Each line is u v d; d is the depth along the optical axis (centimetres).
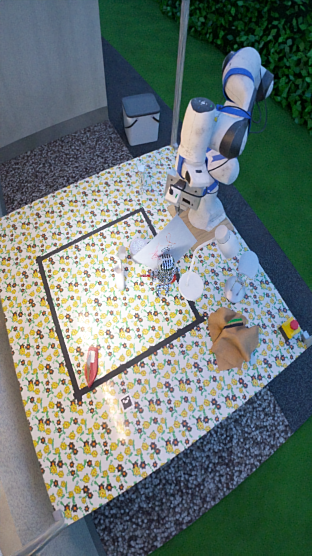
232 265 129.7
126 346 110.8
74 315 115.9
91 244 132.4
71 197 145.8
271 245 234.5
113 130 299.8
